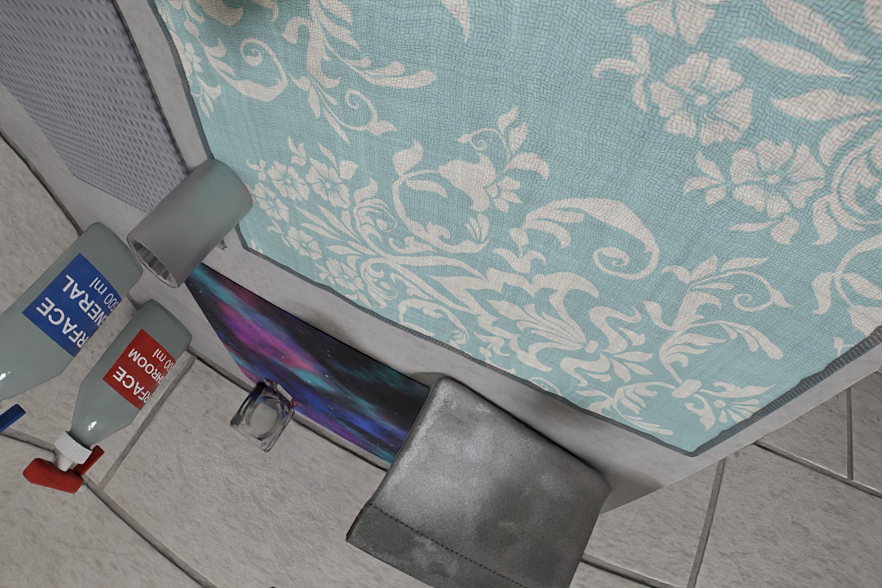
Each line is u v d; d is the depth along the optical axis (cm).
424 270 16.3
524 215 12.3
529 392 20.3
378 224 15.3
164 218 15.2
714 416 15.2
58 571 38.2
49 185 35.4
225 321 34.9
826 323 9.9
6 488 40.6
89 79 16.5
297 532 44.8
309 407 43.8
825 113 6.5
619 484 24.3
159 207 15.5
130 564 39.8
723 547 46.0
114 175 23.6
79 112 19.6
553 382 18.4
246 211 18.3
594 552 45.8
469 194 12.7
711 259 10.4
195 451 48.4
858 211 7.3
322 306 23.4
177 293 37.0
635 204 10.4
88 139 21.6
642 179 9.7
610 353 15.1
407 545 18.5
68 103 19.4
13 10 15.0
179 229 15.4
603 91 8.4
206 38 11.7
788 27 5.9
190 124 16.2
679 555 45.6
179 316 43.8
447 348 20.3
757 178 8.0
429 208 13.7
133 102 16.4
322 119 12.6
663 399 15.9
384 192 14.0
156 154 18.9
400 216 14.6
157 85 15.1
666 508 48.8
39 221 35.5
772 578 43.7
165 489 45.2
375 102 11.3
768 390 12.9
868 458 52.7
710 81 7.2
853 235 7.8
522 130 10.2
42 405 42.2
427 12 8.6
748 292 10.6
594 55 7.9
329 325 24.9
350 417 38.7
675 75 7.5
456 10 8.4
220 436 49.9
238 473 47.7
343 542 44.8
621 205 10.6
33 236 35.4
